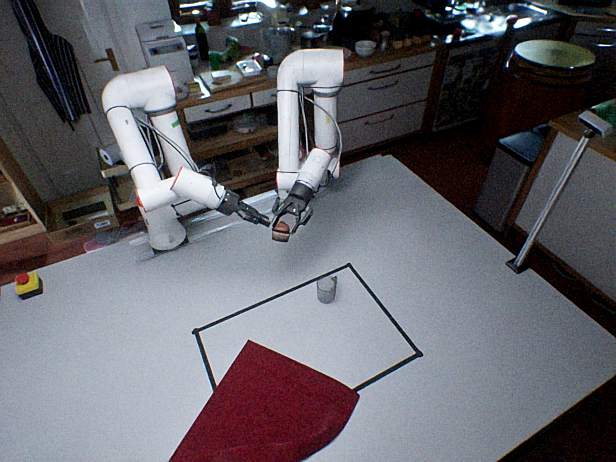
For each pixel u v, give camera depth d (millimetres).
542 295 1394
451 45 2963
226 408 1132
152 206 1189
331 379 1187
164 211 1462
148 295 1432
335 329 1314
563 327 1301
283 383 1182
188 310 1381
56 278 1498
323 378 1190
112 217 2815
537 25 3229
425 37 2937
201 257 1559
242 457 1026
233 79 2479
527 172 2359
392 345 1268
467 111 3576
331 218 1706
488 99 3578
